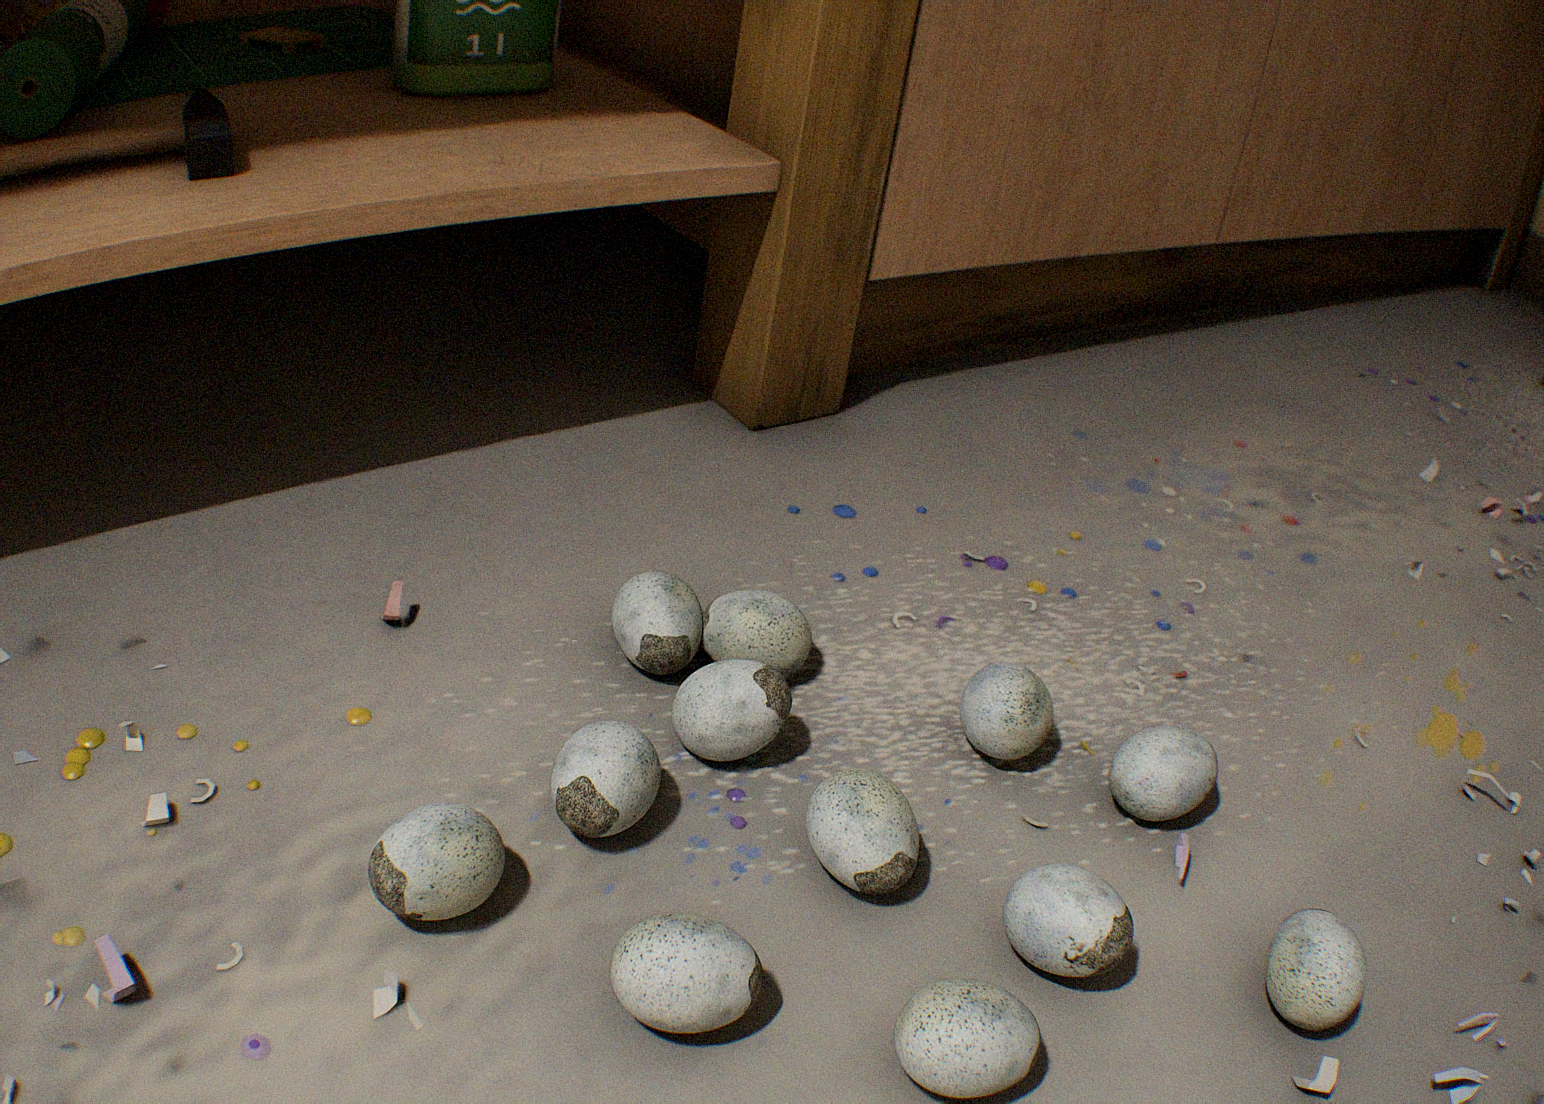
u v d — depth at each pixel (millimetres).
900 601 637
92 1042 361
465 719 523
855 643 604
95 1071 352
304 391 733
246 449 672
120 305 804
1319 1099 408
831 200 694
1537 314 1338
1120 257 943
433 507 650
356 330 809
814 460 744
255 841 450
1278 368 988
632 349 834
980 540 696
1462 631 691
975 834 508
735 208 719
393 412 726
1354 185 1025
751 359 742
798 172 669
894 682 583
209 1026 379
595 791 454
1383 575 732
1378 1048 429
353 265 898
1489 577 753
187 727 489
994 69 709
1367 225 1078
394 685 534
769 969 439
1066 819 522
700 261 983
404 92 711
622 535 652
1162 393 902
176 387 719
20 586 546
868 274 747
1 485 611
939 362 885
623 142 665
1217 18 795
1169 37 779
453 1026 399
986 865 494
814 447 757
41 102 584
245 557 592
